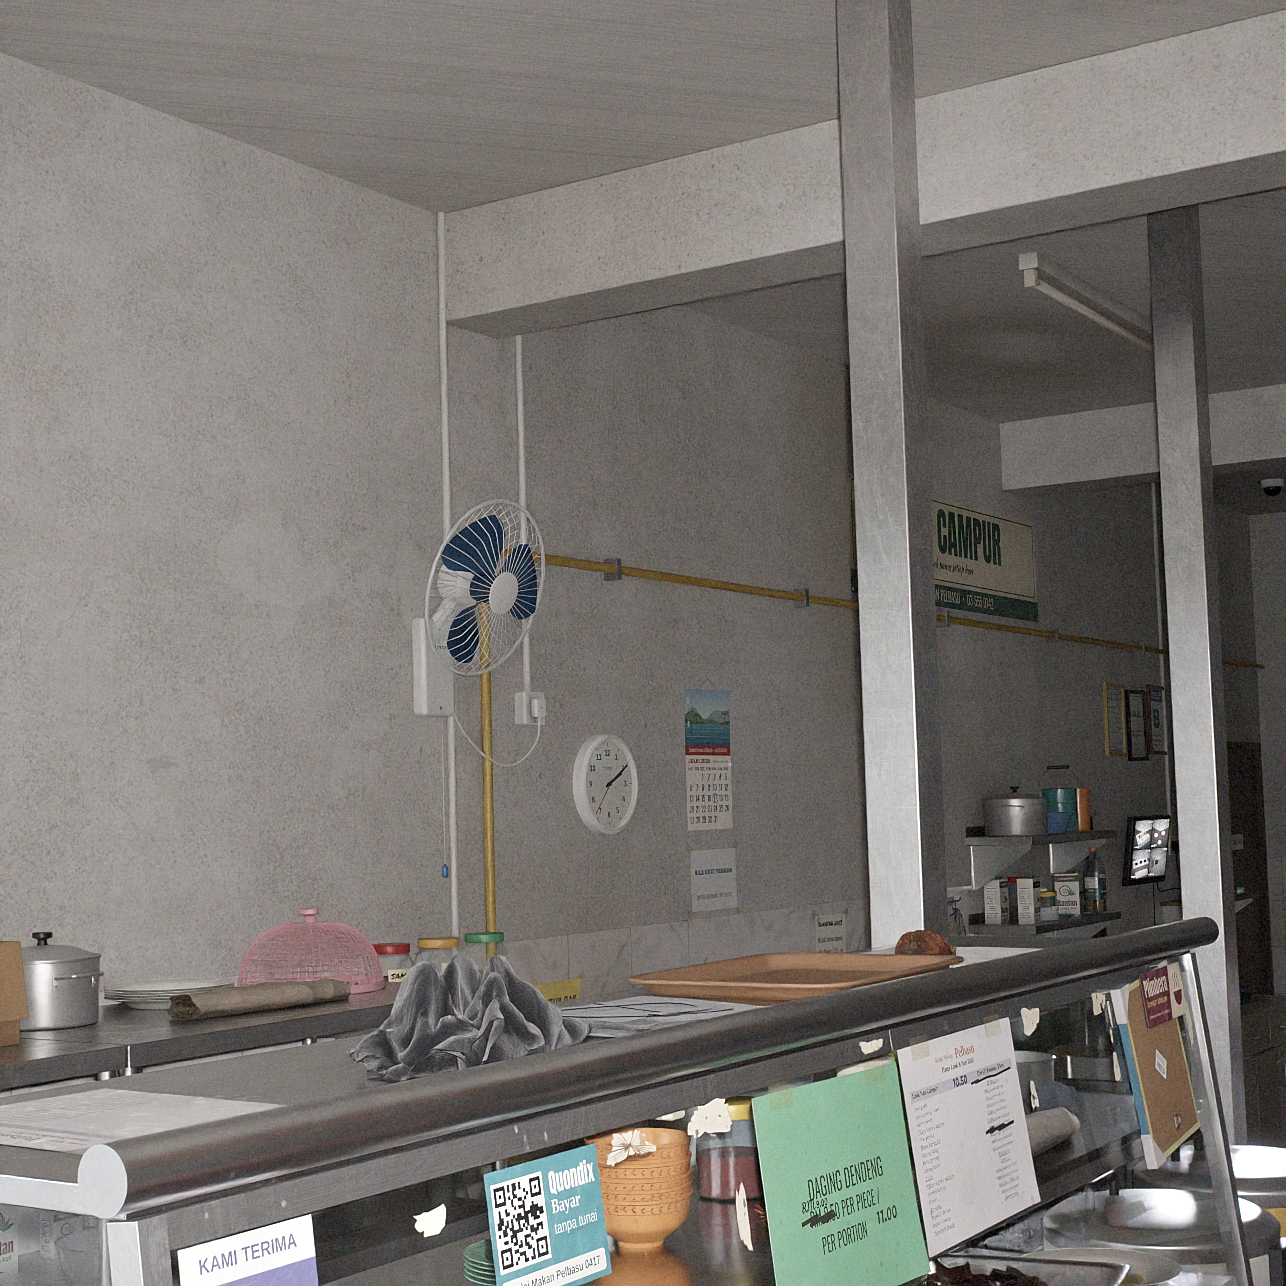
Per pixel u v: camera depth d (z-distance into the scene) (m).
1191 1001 2.924
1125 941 2.634
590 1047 1.596
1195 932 2.871
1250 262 5.620
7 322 3.796
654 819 5.601
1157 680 9.382
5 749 3.723
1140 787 9.076
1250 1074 8.921
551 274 4.737
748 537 6.165
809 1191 1.887
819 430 6.620
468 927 4.859
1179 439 4.724
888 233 3.346
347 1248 3.633
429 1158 1.447
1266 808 10.740
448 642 4.798
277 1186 1.315
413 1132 1.389
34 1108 1.551
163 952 4.020
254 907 4.246
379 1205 3.823
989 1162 2.230
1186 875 4.660
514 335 5.082
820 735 6.478
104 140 4.035
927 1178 2.096
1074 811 7.843
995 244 5.362
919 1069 2.130
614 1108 1.651
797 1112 1.898
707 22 3.777
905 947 2.580
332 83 4.039
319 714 4.460
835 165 4.317
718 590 5.988
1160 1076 2.704
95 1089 1.656
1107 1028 8.365
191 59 3.889
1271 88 3.792
